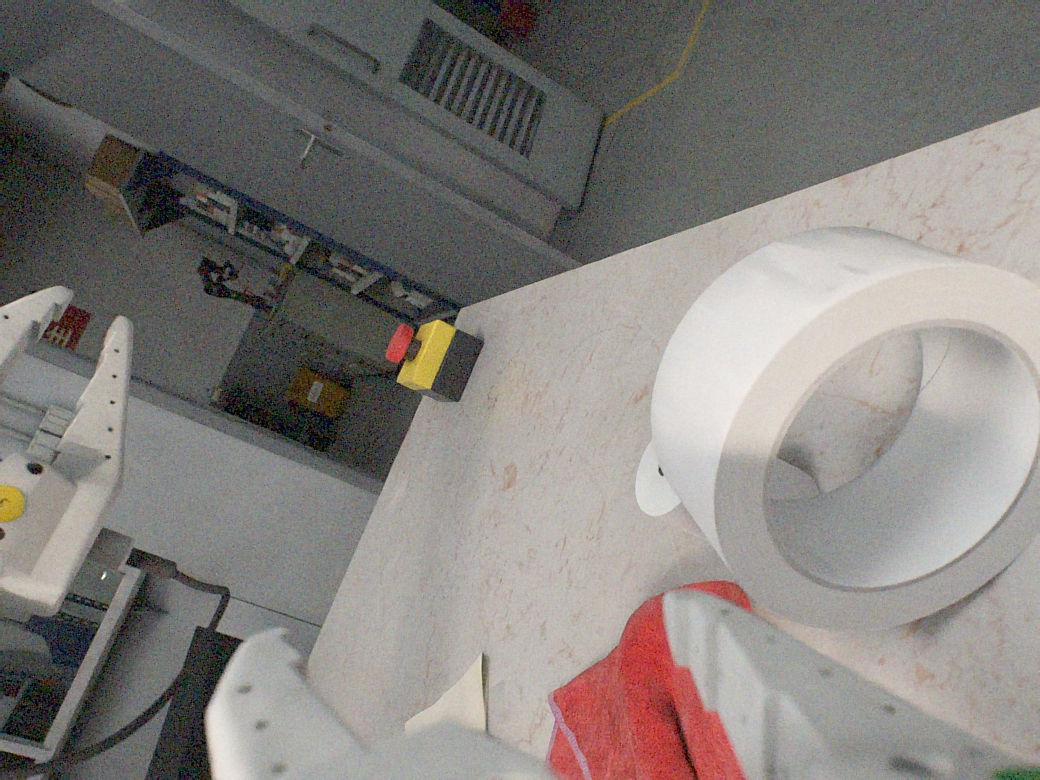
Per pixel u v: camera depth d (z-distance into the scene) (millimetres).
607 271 585
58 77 2526
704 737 271
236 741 87
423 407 901
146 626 2794
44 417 2642
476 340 790
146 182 4549
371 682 657
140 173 4538
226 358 6367
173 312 6225
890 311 184
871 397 297
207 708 1954
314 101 3021
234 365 6389
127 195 4576
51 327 5909
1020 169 281
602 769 330
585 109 3342
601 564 417
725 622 110
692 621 119
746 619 111
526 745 406
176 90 2303
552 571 461
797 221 392
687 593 123
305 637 2995
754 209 434
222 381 6355
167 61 2153
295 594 2983
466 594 559
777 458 303
